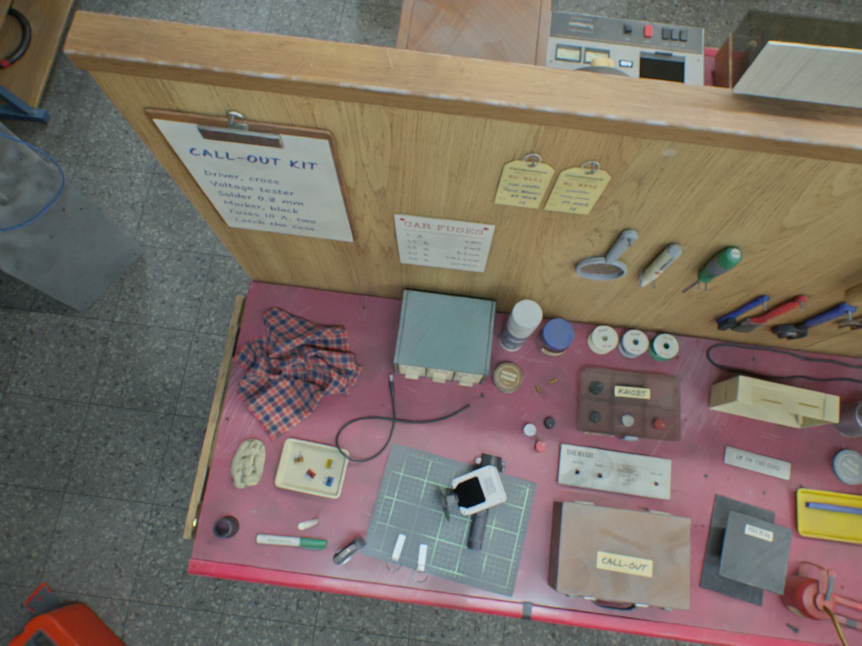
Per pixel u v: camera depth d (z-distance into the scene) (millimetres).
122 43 601
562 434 1202
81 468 1989
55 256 1845
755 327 1119
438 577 1128
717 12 2517
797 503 1161
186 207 2242
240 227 983
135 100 677
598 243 883
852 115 594
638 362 1243
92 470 1988
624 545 1078
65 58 2402
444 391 1221
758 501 1174
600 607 1090
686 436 1205
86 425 2026
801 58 545
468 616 1892
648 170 681
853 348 1202
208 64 597
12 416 2029
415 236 936
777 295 987
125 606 1882
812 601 1063
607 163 678
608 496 1172
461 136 663
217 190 860
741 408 1219
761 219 755
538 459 1188
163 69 606
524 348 1247
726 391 1161
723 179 679
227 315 2135
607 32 1359
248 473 1149
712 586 1129
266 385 1208
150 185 2263
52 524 1942
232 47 602
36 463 1991
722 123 589
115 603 1884
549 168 699
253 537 1141
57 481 1977
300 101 639
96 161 2285
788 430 1212
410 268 1085
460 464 1180
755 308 1057
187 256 2191
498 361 1239
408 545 1139
